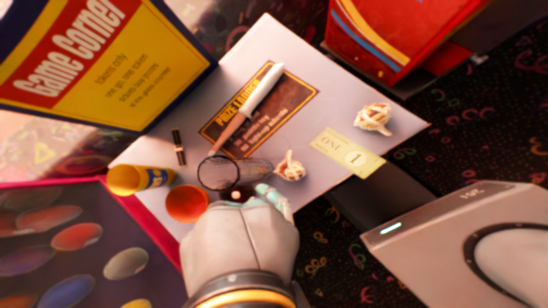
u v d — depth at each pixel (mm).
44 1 255
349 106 400
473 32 386
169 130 512
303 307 159
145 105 443
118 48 324
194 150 493
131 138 671
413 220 384
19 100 316
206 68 459
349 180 997
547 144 1030
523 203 324
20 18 256
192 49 398
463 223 340
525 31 1060
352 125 399
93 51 310
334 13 453
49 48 285
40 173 622
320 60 416
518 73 1057
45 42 279
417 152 1146
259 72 449
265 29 447
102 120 414
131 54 341
